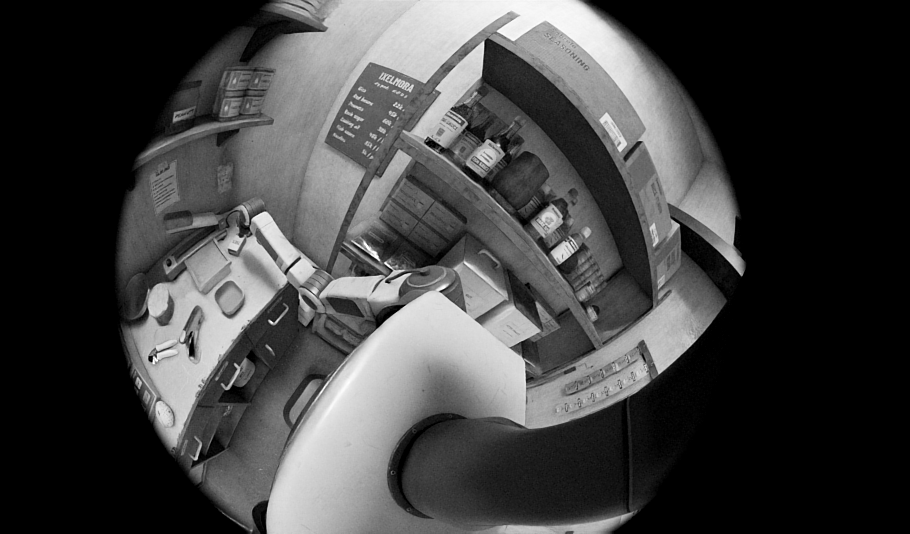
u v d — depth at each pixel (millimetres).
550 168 614
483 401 120
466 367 134
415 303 148
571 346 847
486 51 235
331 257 660
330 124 665
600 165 356
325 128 680
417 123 633
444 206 741
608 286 802
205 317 246
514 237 465
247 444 347
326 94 494
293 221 1079
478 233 891
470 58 385
